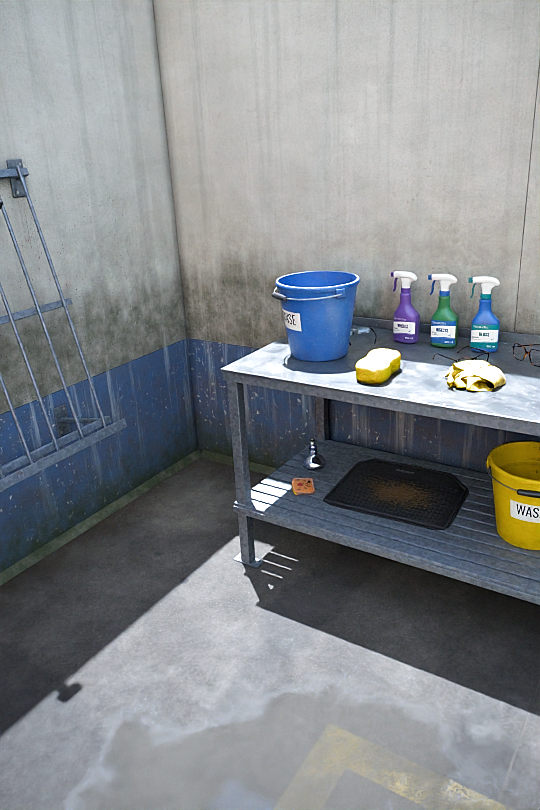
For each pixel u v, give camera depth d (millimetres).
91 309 2674
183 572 2502
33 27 2271
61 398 2618
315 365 2237
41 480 2601
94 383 2750
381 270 2549
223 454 3337
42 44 2309
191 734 1824
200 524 2806
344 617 2228
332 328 2214
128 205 2753
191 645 2141
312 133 2514
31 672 2070
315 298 2137
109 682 2014
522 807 1591
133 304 2866
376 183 2445
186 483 3147
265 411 3095
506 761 1706
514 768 1687
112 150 2637
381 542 2169
